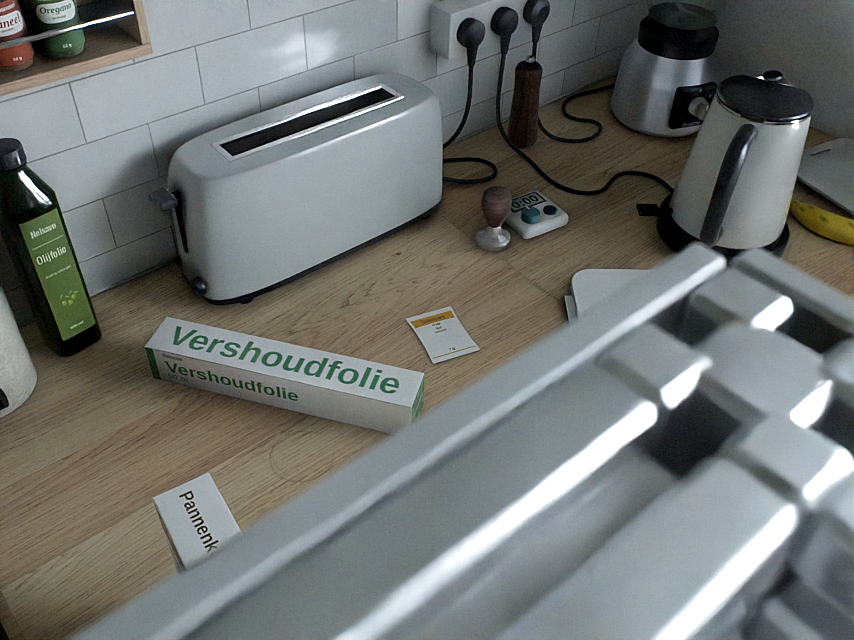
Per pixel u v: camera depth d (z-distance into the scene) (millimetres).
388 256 1132
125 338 1002
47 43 810
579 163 1320
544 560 89
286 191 988
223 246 982
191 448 883
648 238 1178
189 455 876
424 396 946
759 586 99
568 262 1133
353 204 1074
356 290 1079
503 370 100
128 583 766
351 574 79
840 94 1367
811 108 1021
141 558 786
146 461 869
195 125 1020
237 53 1004
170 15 923
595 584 79
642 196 1256
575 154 1339
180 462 869
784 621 98
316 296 1068
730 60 1496
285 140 993
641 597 79
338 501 86
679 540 83
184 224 985
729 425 100
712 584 80
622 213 1222
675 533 84
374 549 82
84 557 785
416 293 1077
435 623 83
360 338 1013
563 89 1472
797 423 95
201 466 866
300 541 82
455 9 1151
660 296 111
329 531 84
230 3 962
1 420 904
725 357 103
